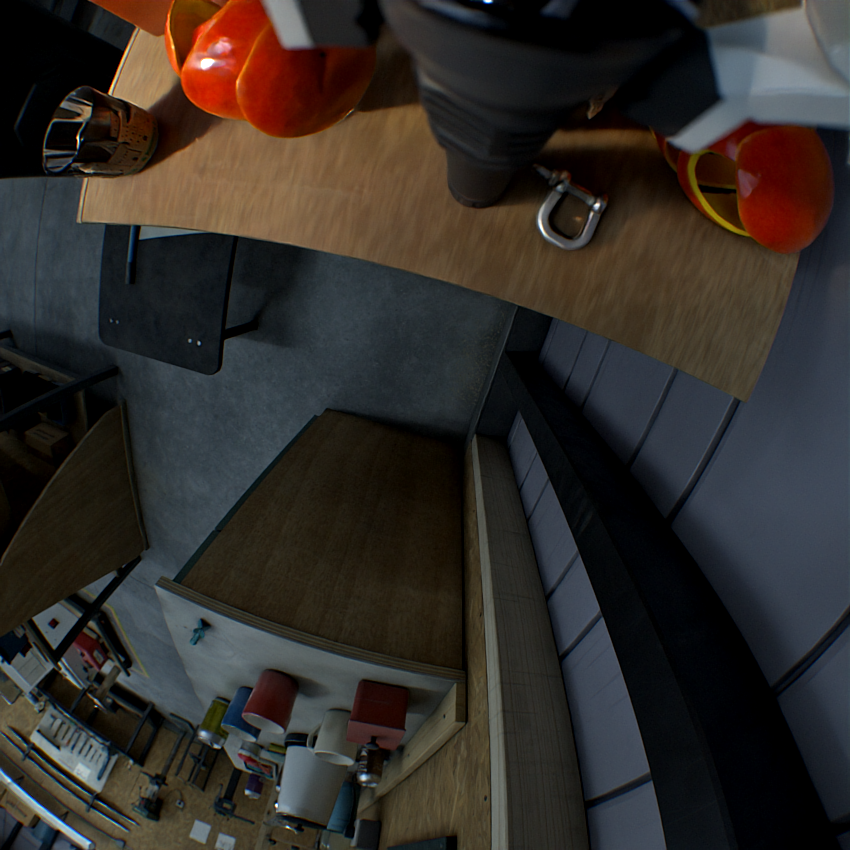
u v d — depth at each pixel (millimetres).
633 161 131
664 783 121
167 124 129
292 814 472
